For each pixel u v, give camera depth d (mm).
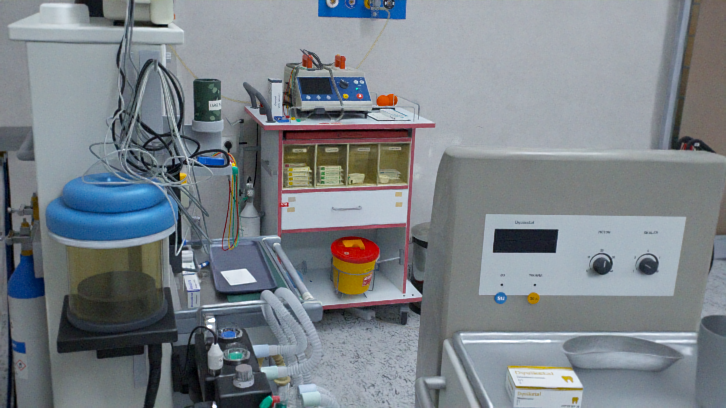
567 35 4136
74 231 1428
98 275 1626
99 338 1496
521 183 1286
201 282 2075
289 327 1885
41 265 1703
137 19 1633
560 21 4101
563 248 1326
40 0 3106
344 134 3340
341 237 3559
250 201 3605
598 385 1194
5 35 3103
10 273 2222
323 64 3659
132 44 1602
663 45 4336
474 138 4137
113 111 1625
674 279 1363
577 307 1361
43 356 1886
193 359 1784
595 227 1321
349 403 2951
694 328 1395
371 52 3831
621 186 1305
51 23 1607
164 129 1657
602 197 1307
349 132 3345
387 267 3839
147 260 1665
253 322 1920
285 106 3690
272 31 3655
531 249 1321
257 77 3693
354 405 2938
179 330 1866
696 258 1356
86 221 1422
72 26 1553
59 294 1697
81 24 1630
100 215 1440
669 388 1195
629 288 1359
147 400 1591
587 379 1211
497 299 1337
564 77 4201
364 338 3509
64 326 1533
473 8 3931
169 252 1825
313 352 1681
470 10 3929
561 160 1282
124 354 1666
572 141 4330
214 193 3786
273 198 3423
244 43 3630
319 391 1617
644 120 4437
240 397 1511
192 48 3565
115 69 1603
